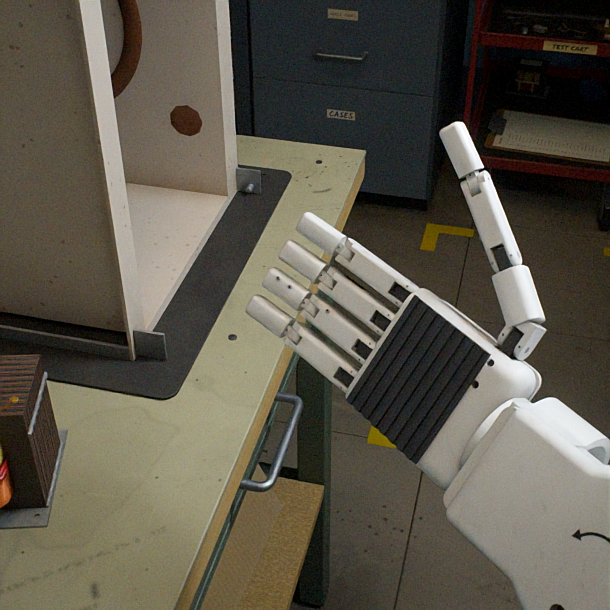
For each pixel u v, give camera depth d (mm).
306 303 561
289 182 987
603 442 458
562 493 408
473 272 2212
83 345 757
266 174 993
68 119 661
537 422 423
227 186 932
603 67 2737
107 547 611
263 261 871
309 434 1248
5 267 761
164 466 667
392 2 2066
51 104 657
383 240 2317
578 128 2463
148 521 628
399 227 2365
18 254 749
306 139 2319
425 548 1574
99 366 748
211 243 889
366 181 2348
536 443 419
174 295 824
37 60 639
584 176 2259
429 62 2127
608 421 1819
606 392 1884
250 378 742
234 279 843
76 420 703
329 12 2113
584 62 2742
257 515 1160
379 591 1507
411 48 2117
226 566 1087
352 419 1817
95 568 598
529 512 415
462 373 489
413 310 515
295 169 1010
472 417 486
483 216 506
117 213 680
